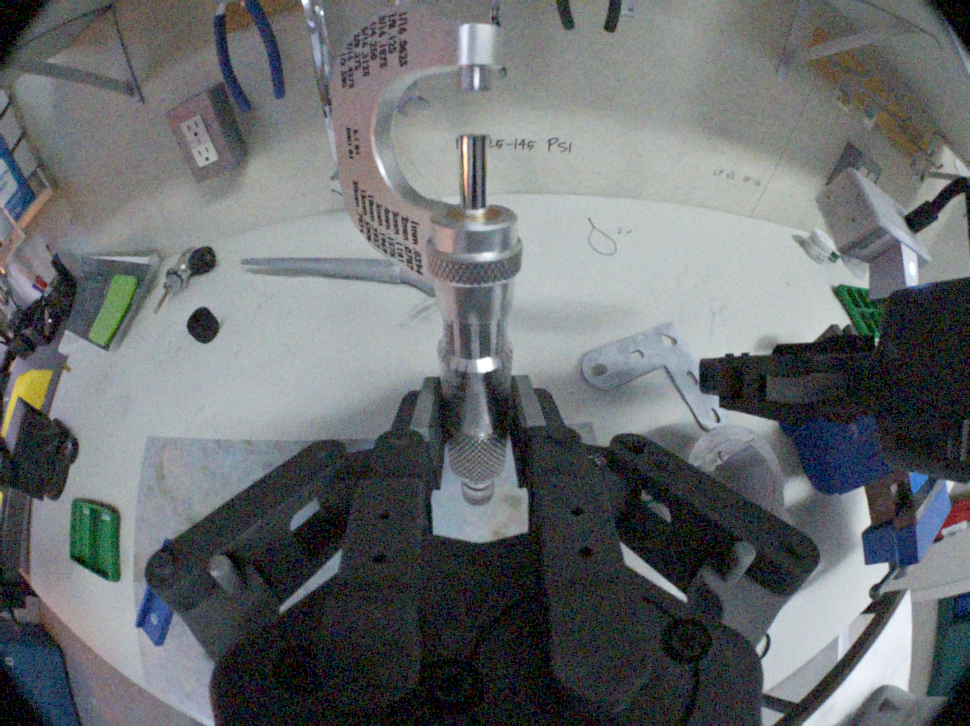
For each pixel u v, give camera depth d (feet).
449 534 0.759
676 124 1.102
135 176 0.862
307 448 0.252
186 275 1.176
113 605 0.467
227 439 0.850
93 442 0.776
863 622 1.959
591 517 0.169
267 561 0.176
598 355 0.998
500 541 0.183
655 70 0.894
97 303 1.042
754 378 0.361
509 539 0.184
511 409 0.383
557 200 1.425
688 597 0.166
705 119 1.053
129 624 0.455
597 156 1.282
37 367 0.930
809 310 1.167
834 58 0.488
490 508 0.793
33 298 1.001
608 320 1.085
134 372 0.960
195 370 0.973
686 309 1.122
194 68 0.606
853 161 0.906
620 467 0.245
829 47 0.401
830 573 0.594
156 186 0.967
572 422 0.911
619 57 0.867
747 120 1.004
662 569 0.212
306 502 0.210
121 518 0.654
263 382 0.957
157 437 0.827
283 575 0.187
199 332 0.965
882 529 0.428
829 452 0.714
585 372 0.969
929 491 0.313
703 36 0.708
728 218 1.476
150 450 0.800
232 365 0.986
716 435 0.711
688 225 1.395
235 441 0.849
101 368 0.964
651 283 1.178
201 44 0.535
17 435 0.392
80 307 1.028
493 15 0.636
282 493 0.200
